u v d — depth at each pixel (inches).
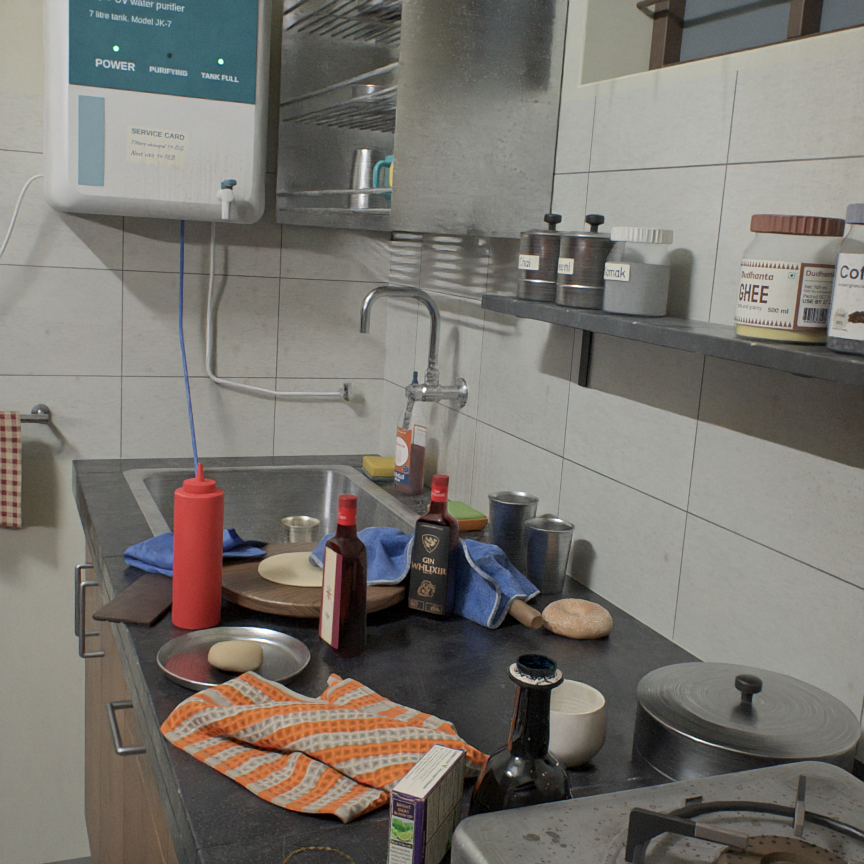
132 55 67.30
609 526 55.54
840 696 40.47
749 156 44.95
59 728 82.92
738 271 45.70
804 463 42.12
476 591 51.11
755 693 36.91
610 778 36.87
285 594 48.97
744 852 24.85
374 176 63.68
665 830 25.06
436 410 77.05
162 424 81.25
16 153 73.69
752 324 38.41
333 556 45.21
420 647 47.46
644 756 36.80
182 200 70.29
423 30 55.85
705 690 37.99
